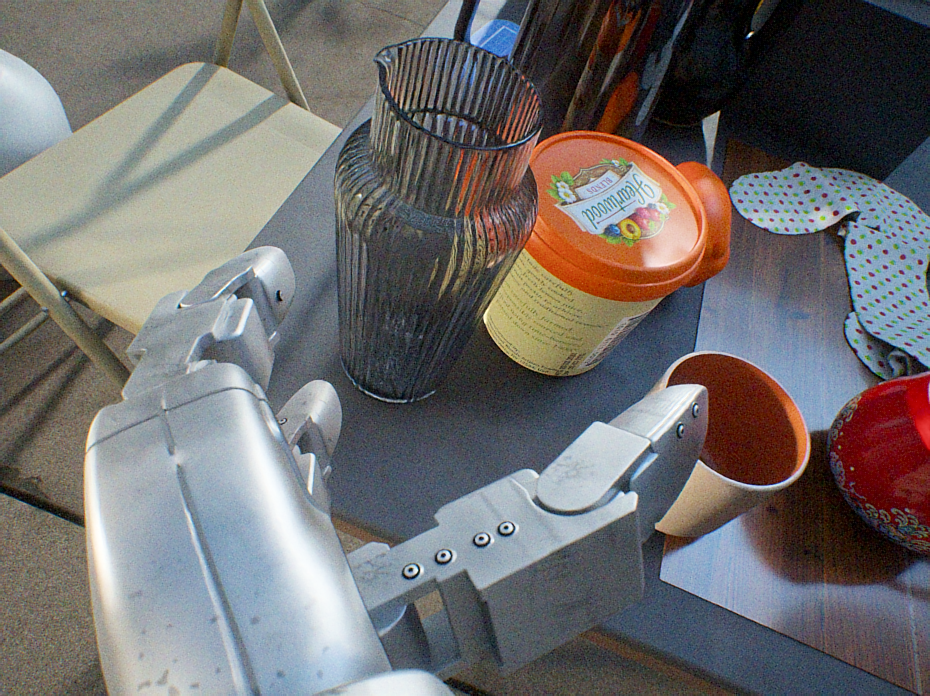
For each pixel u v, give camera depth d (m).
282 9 1.760
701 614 0.346
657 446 0.136
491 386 0.395
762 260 0.522
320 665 0.091
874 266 0.547
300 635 0.093
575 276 0.319
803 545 0.383
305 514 0.111
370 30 1.805
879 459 0.363
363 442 0.355
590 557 0.120
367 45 1.763
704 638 0.339
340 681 0.092
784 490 0.402
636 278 0.317
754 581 0.363
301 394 0.238
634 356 0.435
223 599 0.096
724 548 0.370
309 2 1.808
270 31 0.853
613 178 0.354
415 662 0.119
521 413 0.389
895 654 0.359
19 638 0.858
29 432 1.002
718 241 0.424
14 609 0.874
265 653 0.091
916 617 0.375
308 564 0.102
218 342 0.159
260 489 0.108
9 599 0.878
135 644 0.093
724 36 0.531
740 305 0.486
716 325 0.468
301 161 0.847
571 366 0.398
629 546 0.124
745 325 0.475
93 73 1.458
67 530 0.939
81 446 1.008
